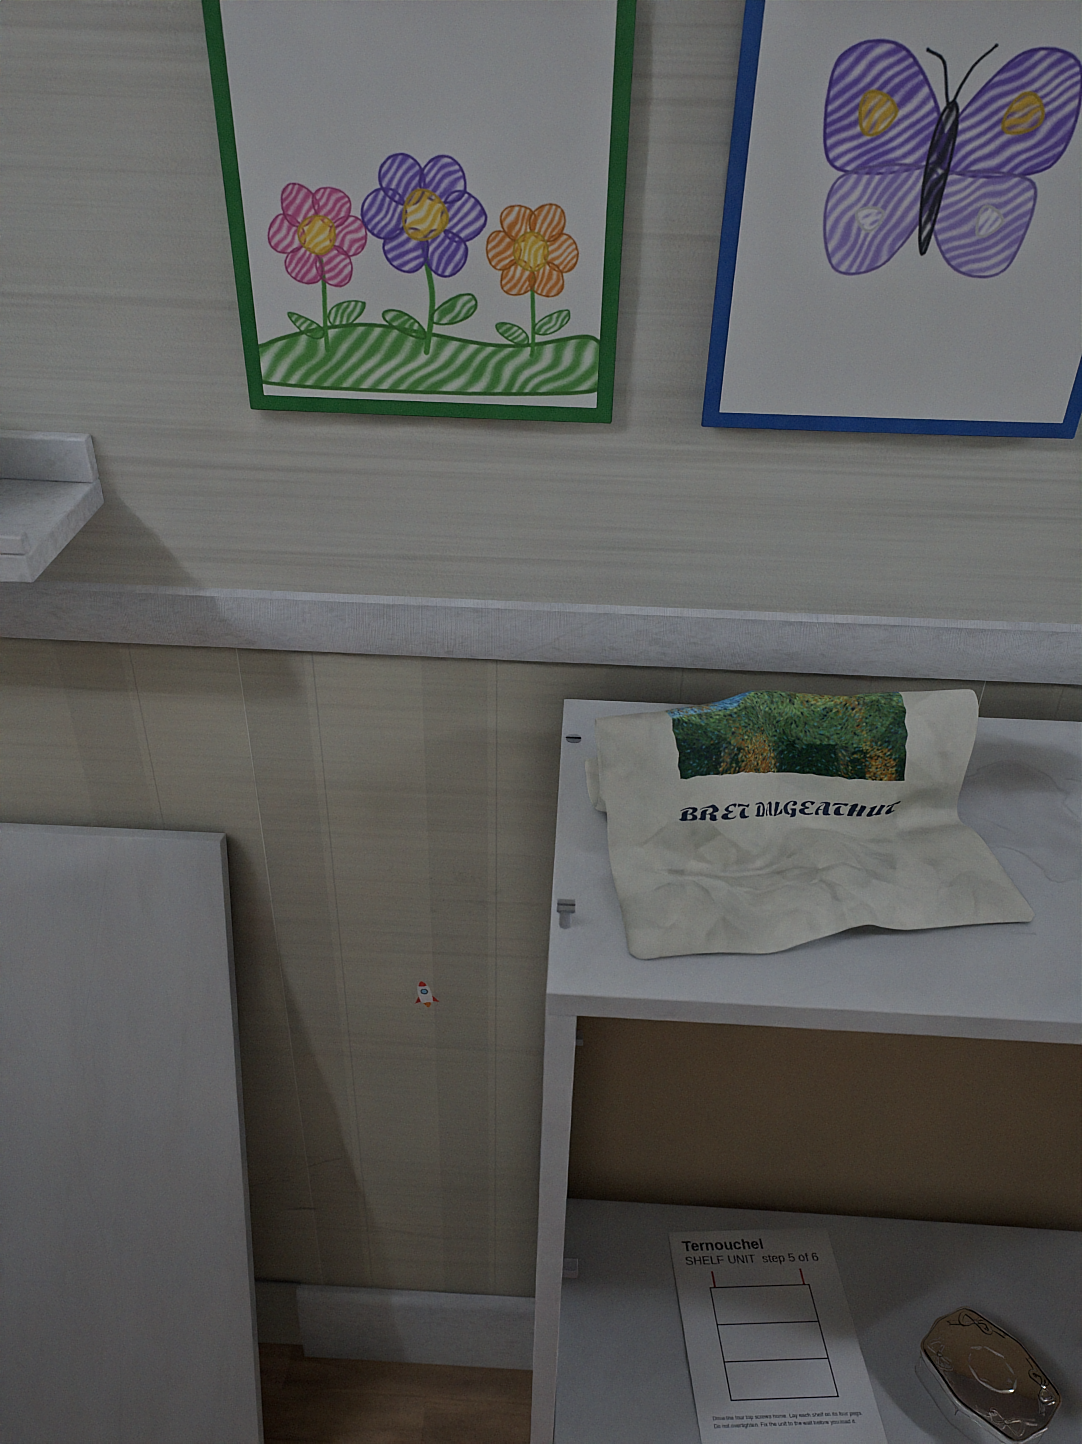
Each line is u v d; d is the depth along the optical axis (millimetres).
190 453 772
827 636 816
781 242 672
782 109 636
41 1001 995
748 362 709
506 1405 1315
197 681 870
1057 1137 1058
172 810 939
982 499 762
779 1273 1071
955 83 626
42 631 846
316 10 623
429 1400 1318
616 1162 1111
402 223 677
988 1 606
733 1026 1002
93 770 920
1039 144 640
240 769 913
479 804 920
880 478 757
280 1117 1143
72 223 697
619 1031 1013
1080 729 813
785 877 660
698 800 671
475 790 912
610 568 802
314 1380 1334
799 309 691
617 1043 1021
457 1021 1057
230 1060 1008
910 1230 1111
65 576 827
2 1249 1092
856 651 819
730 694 852
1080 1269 1084
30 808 945
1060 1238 1109
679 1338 1021
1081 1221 1122
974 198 655
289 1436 1285
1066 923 653
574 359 714
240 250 690
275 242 686
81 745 908
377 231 680
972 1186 1102
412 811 927
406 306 702
